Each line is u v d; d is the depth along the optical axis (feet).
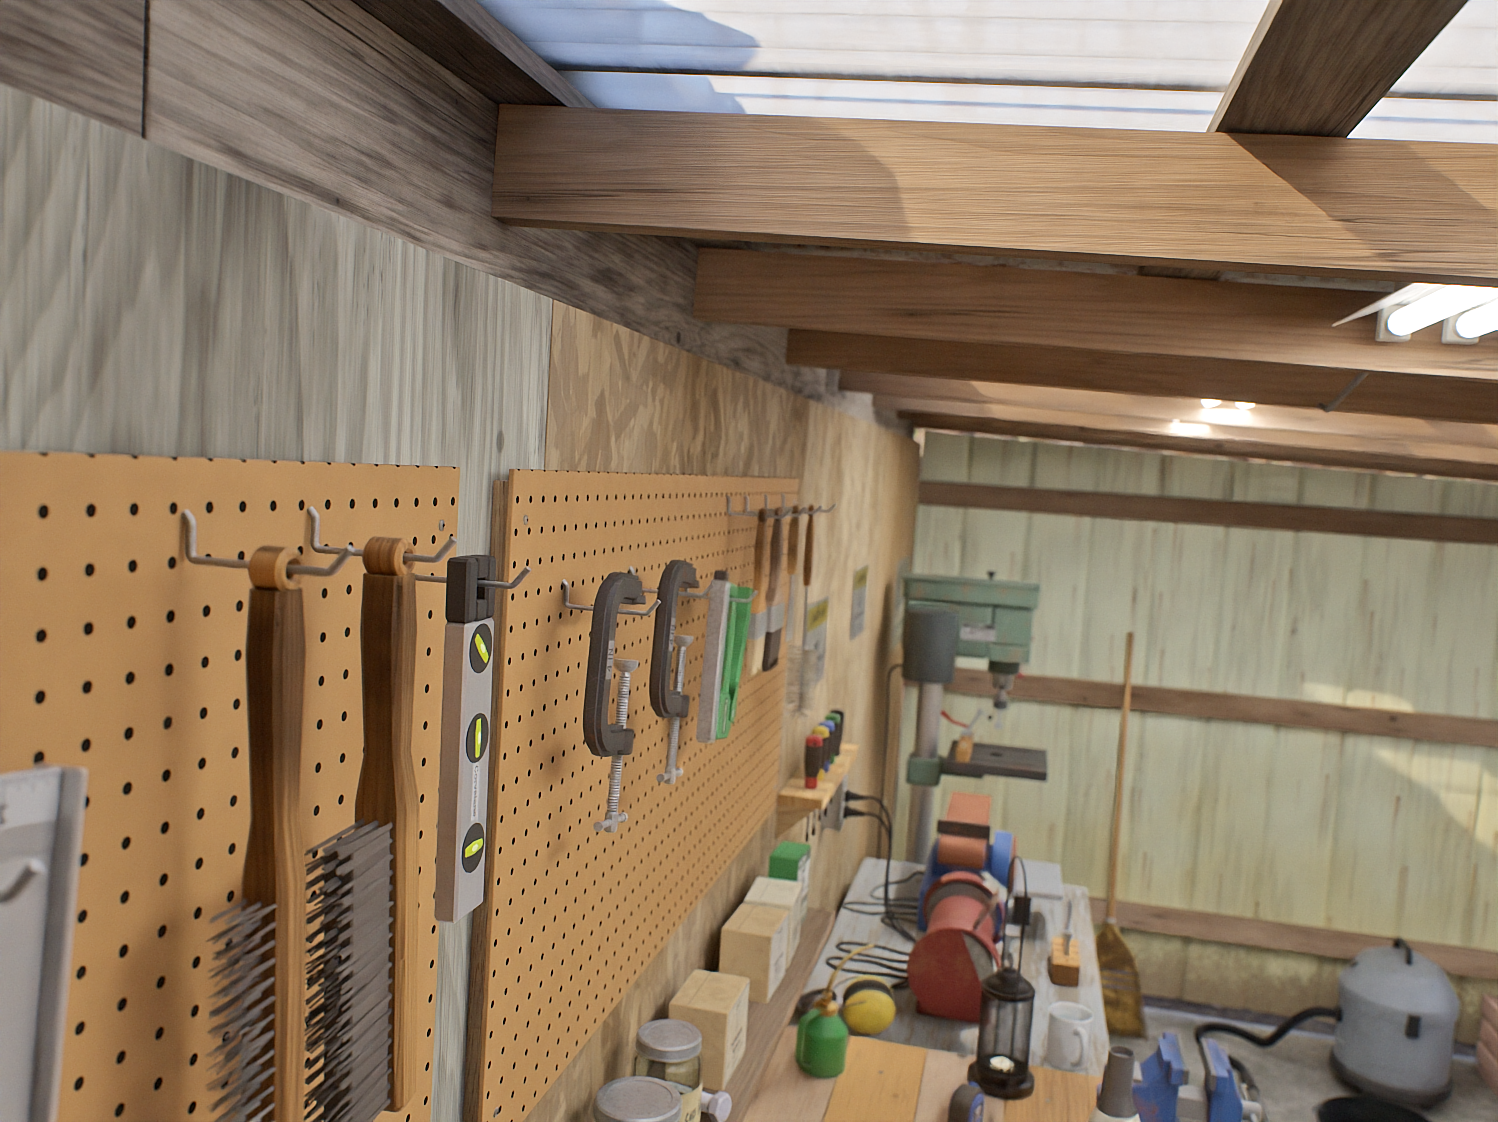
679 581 3.912
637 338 4.113
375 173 2.633
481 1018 3.212
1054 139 2.864
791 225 3.015
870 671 11.426
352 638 2.378
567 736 3.573
